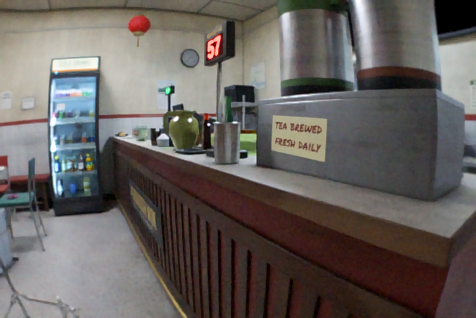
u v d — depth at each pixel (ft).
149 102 13.594
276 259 2.096
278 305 2.100
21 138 10.666
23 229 8.244
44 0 9.166
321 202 1.475
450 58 5.727
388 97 1.562
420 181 1.390
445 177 1.413
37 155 11.189
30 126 10.846
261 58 14.217
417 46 1.429
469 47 5.218
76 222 9.711
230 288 2.846
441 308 1.001
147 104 13.559
